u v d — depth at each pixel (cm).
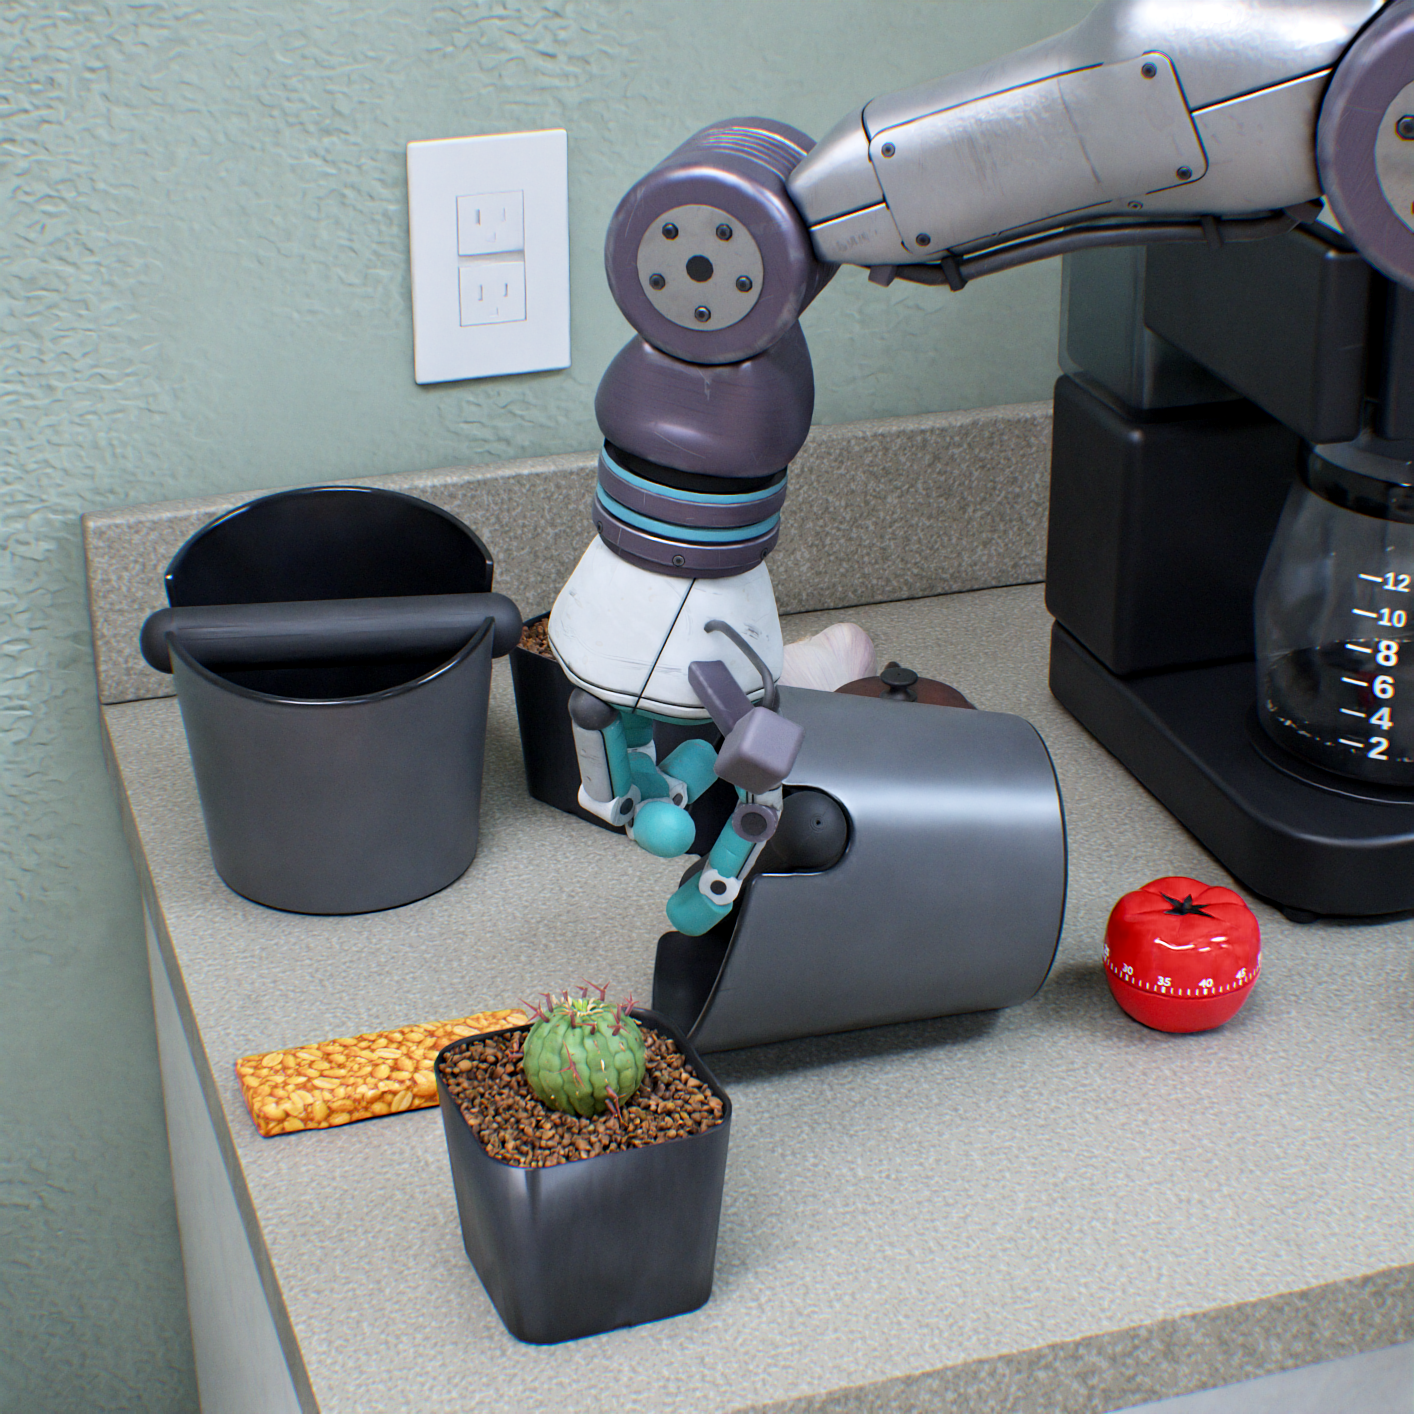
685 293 88.6
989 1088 117.9
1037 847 116.3
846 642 143.9
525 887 132.6
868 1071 119.1
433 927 129.4
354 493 135.7
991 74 85.3
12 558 146.5
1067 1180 112.1
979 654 154.8
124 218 141.1
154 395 145.3
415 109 143.3
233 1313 140.2
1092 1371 104.3
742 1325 104.2
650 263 88.5
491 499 151.0
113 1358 168.3
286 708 124.5
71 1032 158.7
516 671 137.2
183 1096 149.1
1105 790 141.0
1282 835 128.2
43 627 148.6
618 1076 101.9
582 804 98.8
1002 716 120.7
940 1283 106.3
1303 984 124.9
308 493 135.5
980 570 161.5
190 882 133.0
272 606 129.8
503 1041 106.4
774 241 87.2
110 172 139.9
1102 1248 108.2
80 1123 161.2
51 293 141.5
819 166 87.0
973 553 160.9
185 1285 167.7
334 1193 111.4
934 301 156.1
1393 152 79.9
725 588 94.1
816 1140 114.7
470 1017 120.1
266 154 141.9
